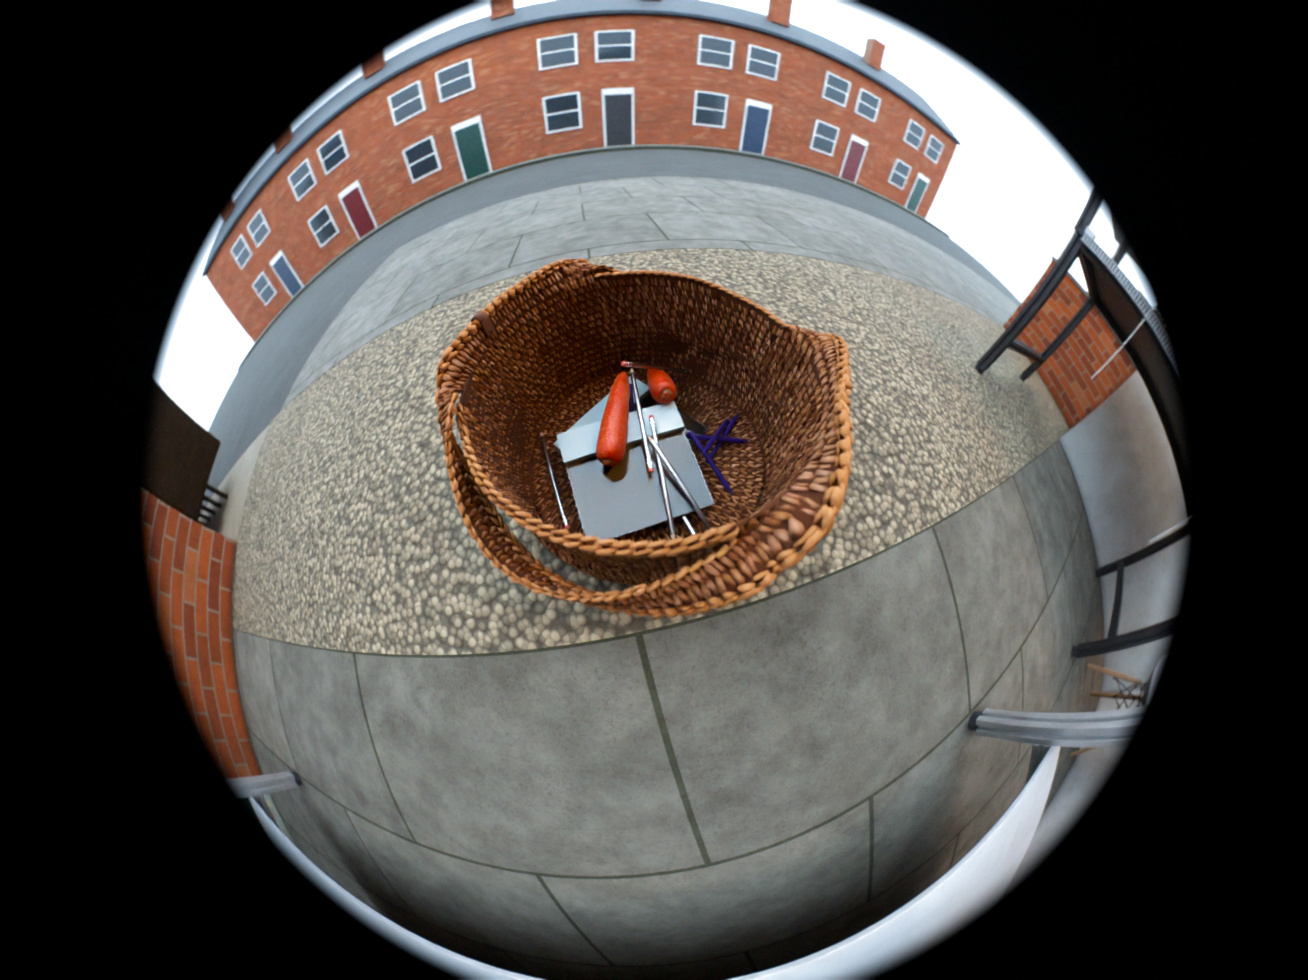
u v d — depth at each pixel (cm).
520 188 189.3
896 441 51.5
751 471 46.0
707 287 35.2
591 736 31.1
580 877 18.6
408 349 61.1
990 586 38.6
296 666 24.2
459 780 24.8
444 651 33.9
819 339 28.7
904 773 25.4
